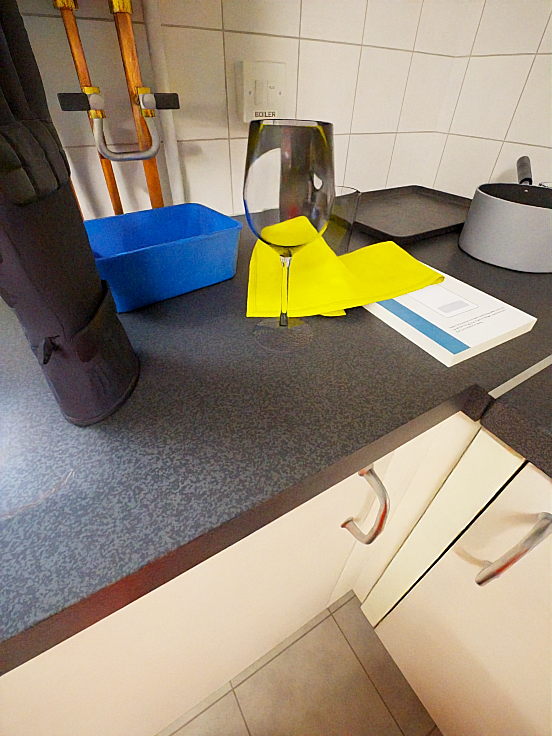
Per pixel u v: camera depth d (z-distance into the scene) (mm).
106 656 290
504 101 707
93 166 538
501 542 372
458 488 406
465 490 397
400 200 836
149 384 306
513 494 340
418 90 764
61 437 258
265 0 527
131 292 385
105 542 199
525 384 317
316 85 644
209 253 420
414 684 675
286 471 240
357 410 287
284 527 332
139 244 486
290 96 631
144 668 363
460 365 337
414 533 514
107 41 463
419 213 750
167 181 607
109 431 263
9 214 172
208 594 330
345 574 665
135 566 190
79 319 232
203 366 327
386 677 814
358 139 758
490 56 701
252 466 242
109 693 352
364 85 693
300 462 246
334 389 306
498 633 420
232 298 432
